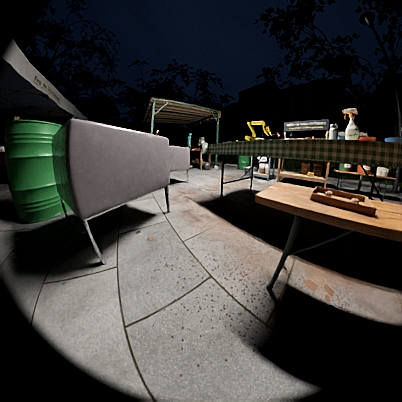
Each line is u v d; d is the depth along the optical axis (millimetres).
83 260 270
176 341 123
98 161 335
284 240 610
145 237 581
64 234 338
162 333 137
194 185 1939
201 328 174
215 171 3826
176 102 2804
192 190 1658
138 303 210
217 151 1172
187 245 577
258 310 231
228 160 7129
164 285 313
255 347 110
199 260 476
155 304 227
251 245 594
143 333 119
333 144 447
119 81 8149
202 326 181
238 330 169
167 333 141
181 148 1839
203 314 222
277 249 540
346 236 502
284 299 254
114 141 405
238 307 249
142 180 603
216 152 1185
